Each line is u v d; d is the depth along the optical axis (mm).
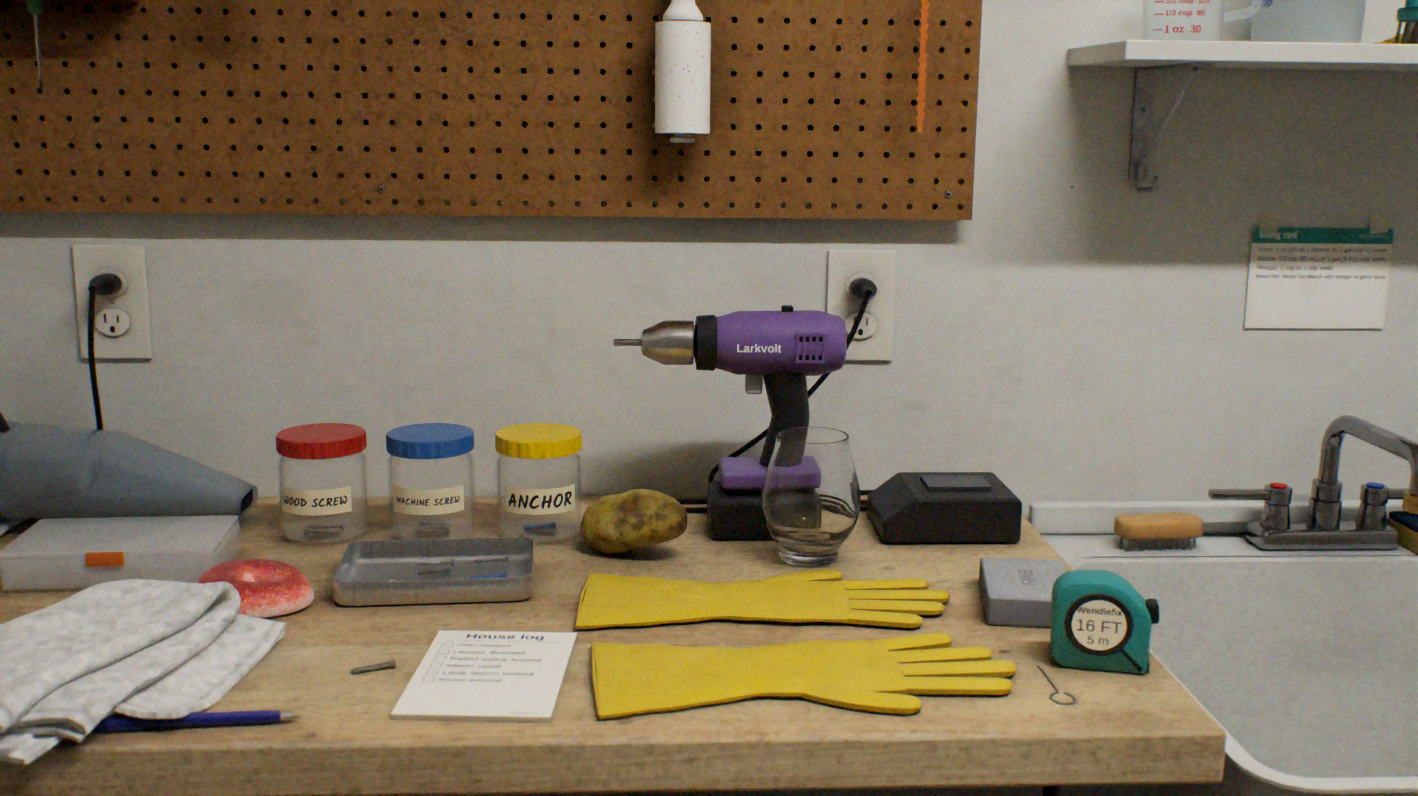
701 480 1437
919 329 1418
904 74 1343
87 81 1303
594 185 1348
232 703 920
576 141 1339
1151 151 1359
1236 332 1437
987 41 1364
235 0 1296
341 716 902
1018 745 890
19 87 1300
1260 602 1379
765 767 883
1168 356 1438
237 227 1360
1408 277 1436
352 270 1374
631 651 999
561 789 878
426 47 1314
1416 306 1442
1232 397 1451
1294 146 1402
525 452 1244
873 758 886
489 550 1213
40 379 1379
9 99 1302
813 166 1356
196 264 1365
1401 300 1440
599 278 1389
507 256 1380
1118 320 1428
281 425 1401
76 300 1361
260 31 1302
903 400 1432
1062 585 986
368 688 946
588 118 1335
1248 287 1426
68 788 860
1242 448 1463
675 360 1263
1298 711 1398
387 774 870
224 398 1393
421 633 1046
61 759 856
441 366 1398
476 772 873
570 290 1390
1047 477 1457
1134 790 1171
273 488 1414
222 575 1088
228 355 1384
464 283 1383
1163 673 989
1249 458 1465
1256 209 1412
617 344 1269
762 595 1111
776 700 935
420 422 1408
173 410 1392
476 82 1323
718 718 906
